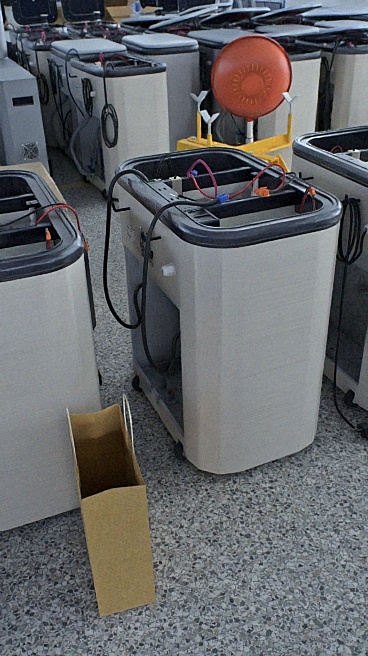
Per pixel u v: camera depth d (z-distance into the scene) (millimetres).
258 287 1304
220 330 1337
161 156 1674
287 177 1524
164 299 1839
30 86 2932
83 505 1103
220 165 1757
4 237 1288
